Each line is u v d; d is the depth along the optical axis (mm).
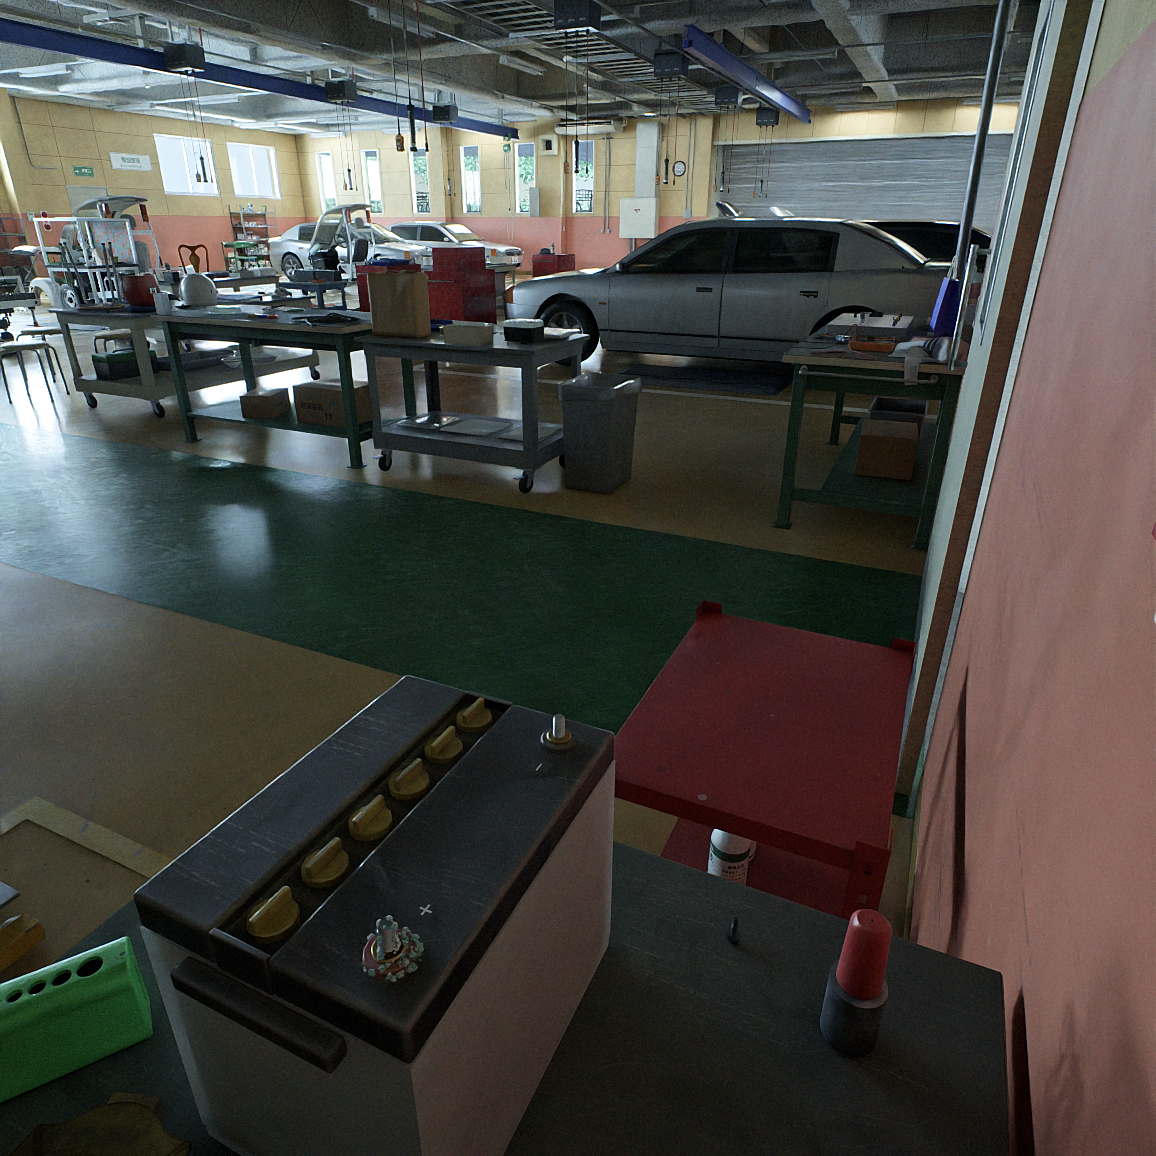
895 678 1309
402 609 2846
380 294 4083
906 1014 539
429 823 430
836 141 18203
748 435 5216
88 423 5487
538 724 515
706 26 10488
